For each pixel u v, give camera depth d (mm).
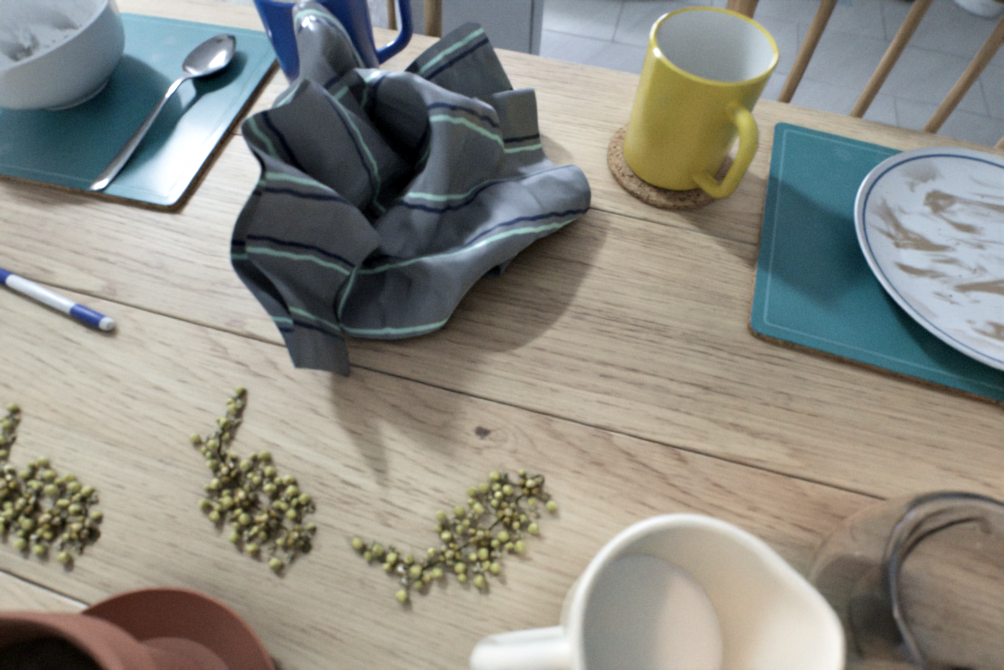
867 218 363
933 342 338
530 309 351
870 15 1793
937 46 1723
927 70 1661
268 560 277
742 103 315
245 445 305
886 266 346
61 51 365
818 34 453
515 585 274
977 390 323
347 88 331
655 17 1754
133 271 360
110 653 168
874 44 1716
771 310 347
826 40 1718
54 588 268
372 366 330
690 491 298
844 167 408
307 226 290
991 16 1819
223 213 384
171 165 397
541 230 342
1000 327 337
